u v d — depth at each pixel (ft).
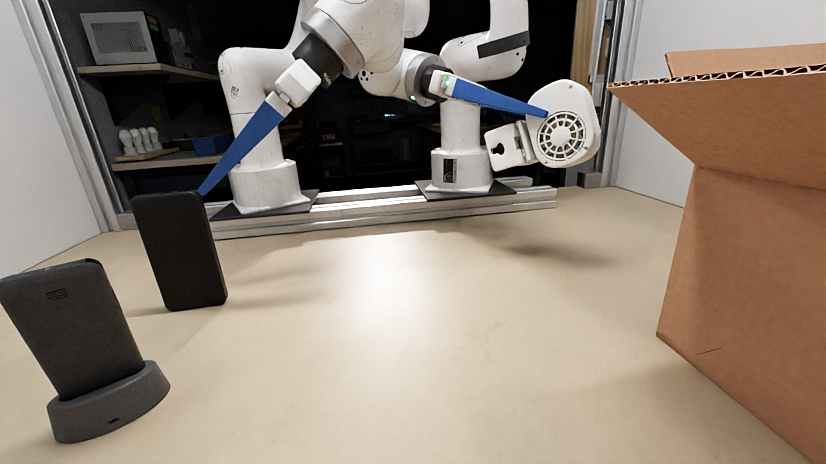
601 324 1.172
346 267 1.702
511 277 1.512
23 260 1.901
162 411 0.935
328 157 16.515
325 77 1.274
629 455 0.748
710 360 0.919
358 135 16.385
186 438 0.852
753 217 0.781
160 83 4.778
